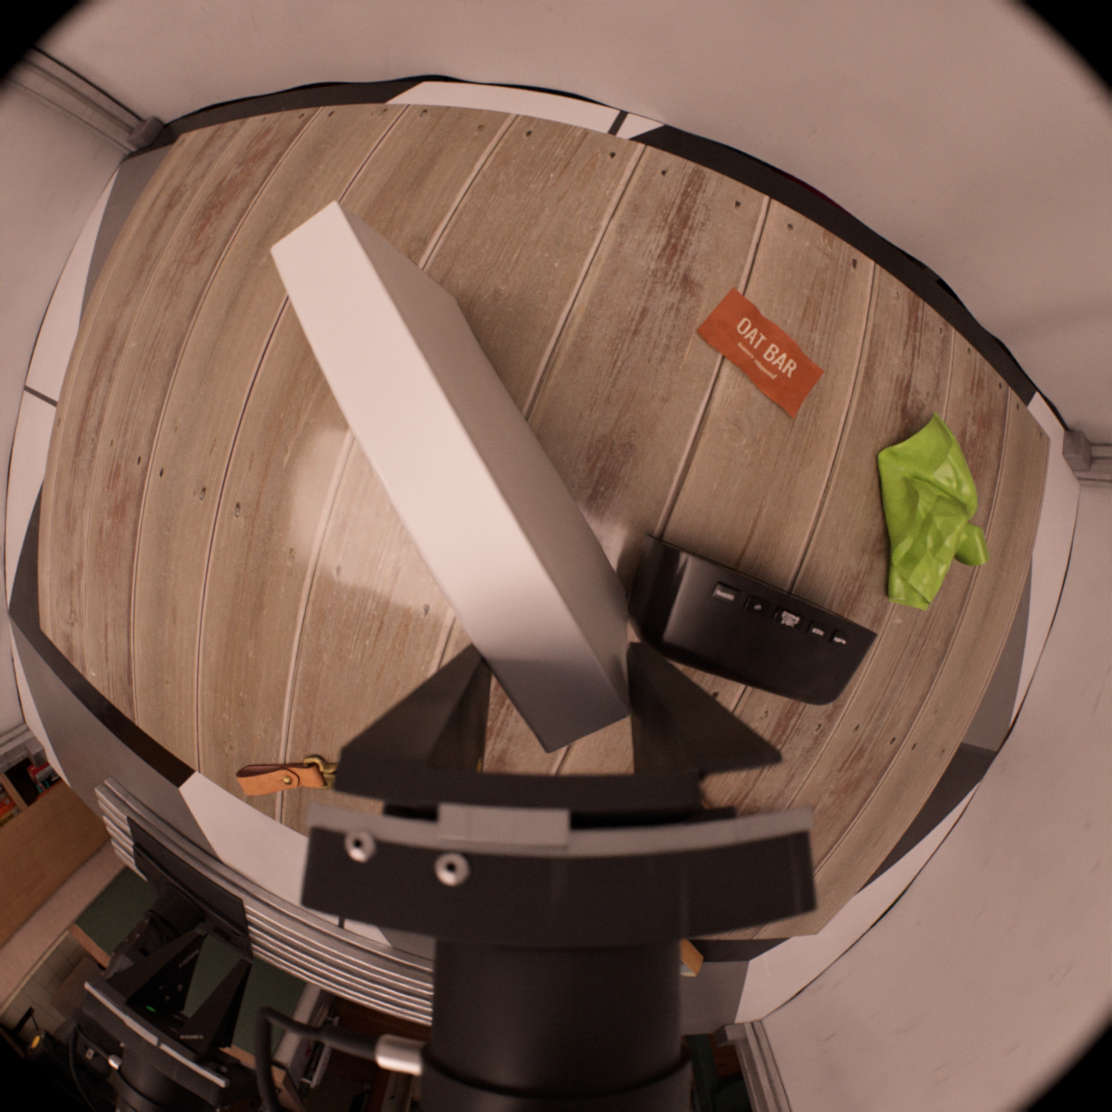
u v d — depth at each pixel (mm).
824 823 341
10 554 311
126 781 353
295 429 293
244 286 274
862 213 249
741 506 299
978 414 282
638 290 278
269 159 251
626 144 256
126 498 299
